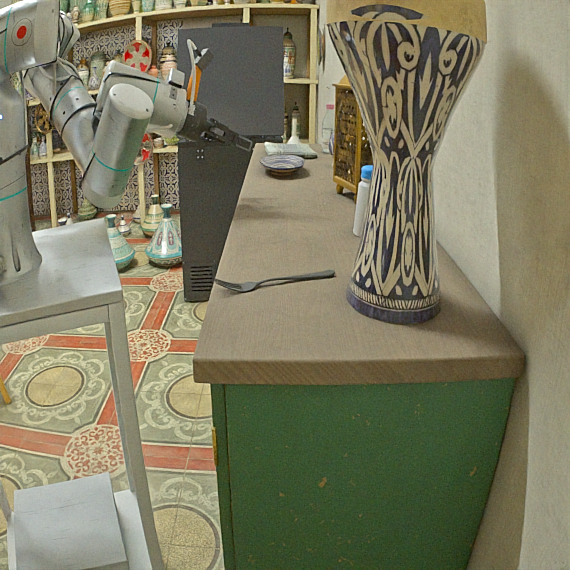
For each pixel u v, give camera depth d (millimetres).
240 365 537
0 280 707
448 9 456
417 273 605
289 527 635
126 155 893
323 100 3335
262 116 2508
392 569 672
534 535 481
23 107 709
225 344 562
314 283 718
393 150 571
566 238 452
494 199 649
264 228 943
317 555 655
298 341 572
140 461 799
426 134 552
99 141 872
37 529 939
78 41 4014
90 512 1020
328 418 578
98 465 1632
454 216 823
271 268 766
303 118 4351
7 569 1131
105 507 1042
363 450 595
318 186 1264
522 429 549
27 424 1777
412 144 558
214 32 2421
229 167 2608
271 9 3654
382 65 508
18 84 3648
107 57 4093
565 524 411
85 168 916
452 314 637
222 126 1003
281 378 543
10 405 1869
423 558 667
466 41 478
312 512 627
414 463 605
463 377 548
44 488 1060
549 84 459
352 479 610
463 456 605
